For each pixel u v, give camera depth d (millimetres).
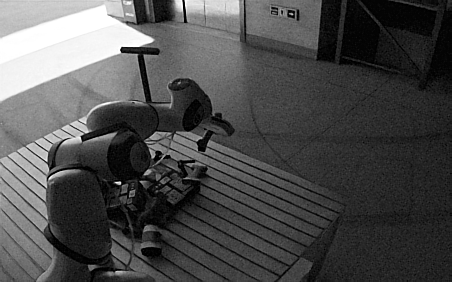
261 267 1125
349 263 1978
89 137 724
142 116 824
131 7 5507
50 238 645
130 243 1209
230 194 1395
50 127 3272
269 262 1129
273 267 1112
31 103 3680
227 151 1613
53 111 3513
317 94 3593
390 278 1863
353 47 4637
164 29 5415
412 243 2054
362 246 2073
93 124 766
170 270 1115
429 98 3500
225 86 3780
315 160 2761
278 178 1459
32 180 1486
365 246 2071
